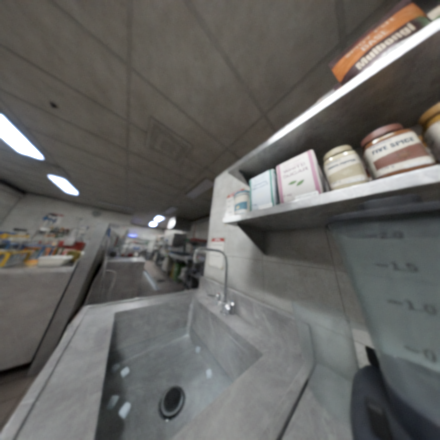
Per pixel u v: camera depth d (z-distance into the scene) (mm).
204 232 4724
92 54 928
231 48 843
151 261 8418
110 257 2248
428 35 228
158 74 1004
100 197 4048
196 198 3425
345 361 352
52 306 1155
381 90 304
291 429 226
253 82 1000
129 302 659
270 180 440
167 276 4693
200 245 4683
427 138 221
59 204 4534
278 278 557
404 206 133
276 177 458
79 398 247
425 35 231
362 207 191
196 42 831
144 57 919
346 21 712
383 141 243
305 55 844
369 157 259
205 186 2654
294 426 230
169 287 3468
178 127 1435
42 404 233
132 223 8917
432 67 263
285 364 367
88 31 824
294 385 304
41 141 1842
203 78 1004
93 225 5011
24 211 4012
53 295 1171
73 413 225
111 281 1817
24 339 1032
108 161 2167
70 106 1311
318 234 486
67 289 1226
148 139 1614
